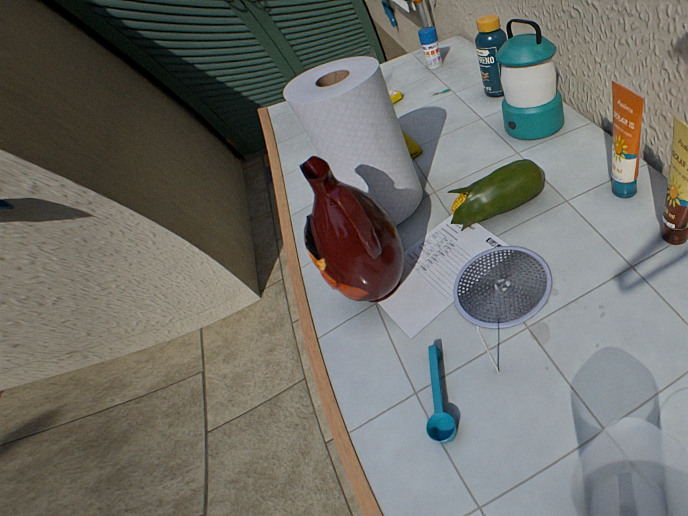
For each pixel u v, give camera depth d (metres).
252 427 1.293
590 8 0.581
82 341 1.390
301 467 1.218
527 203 0.627
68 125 1.276
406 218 0.616
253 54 1.964
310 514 1.134
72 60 1.560
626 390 0.463
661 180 0.652
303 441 1.270
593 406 0.454
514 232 0.594
